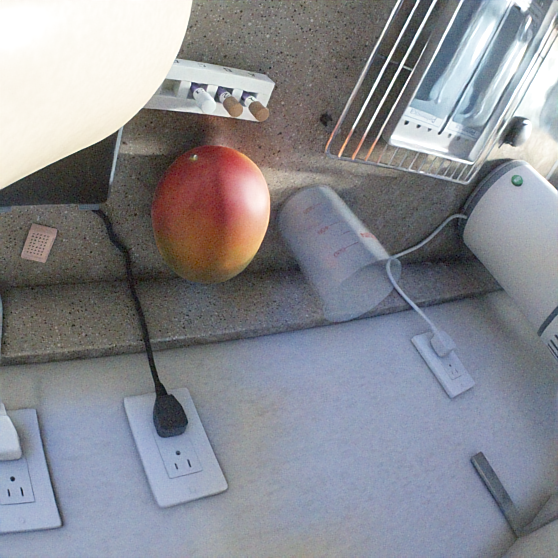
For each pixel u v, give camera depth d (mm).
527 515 425
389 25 322
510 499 430
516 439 532
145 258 449
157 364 420
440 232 713
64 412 335
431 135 455
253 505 343
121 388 381
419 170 502
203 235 333
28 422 302
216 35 298
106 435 338
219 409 410
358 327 587
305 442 417
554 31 439
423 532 372
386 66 358
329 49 352
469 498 425
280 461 390
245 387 443
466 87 417
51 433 314
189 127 355
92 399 358
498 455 495
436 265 775
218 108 330
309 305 548
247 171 338
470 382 576
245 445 390
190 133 361
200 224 328
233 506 336
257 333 494
